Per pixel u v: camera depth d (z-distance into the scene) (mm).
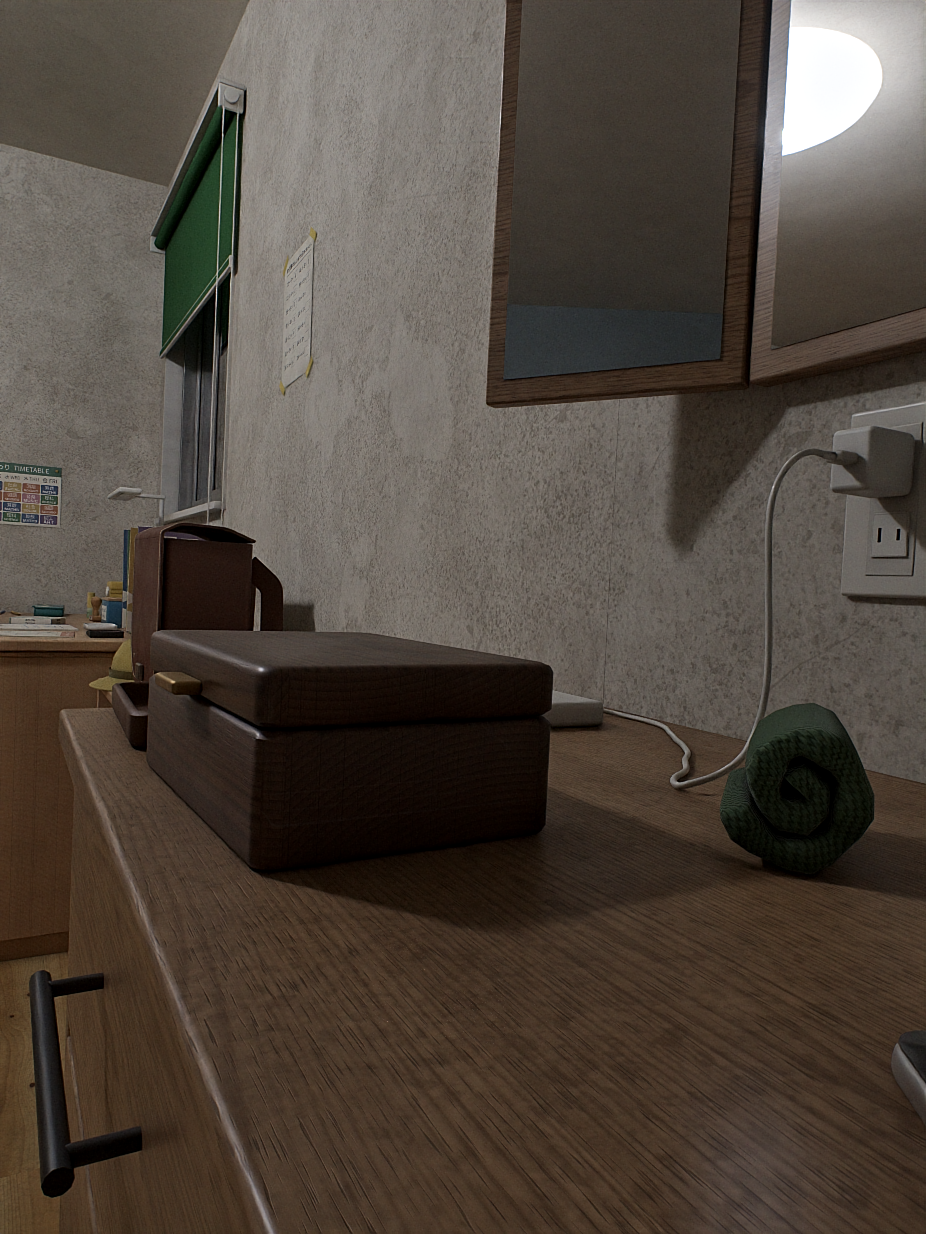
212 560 1439
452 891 287
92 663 1924
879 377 541
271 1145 155
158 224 2881
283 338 1723
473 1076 179
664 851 344
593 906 280
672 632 702
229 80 2040
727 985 228
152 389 3094
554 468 860
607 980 227
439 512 1085
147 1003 233
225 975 219
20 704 1857
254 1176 147
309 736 300
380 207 1288
